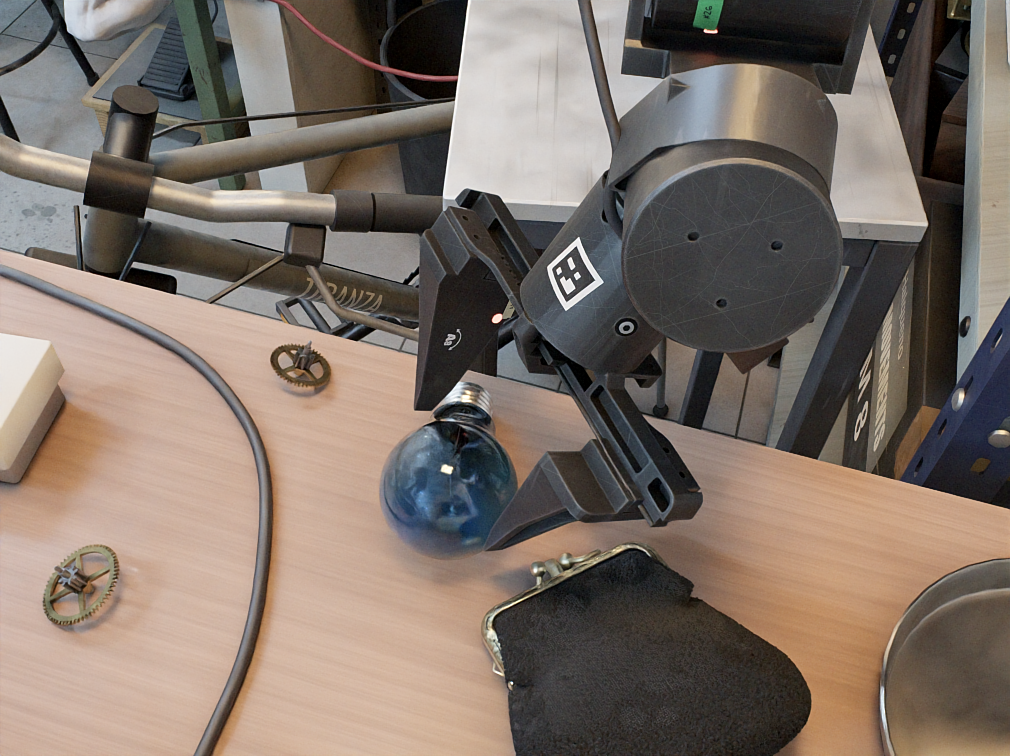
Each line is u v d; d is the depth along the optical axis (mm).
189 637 440
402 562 466
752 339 309
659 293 304
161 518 476
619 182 335
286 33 1749
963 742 420
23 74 2295
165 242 965
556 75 690
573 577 448
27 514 475
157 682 428
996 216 621
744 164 279
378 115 1048
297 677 431
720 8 316
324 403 519
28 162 755
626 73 336
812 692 434
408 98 1705
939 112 1171
